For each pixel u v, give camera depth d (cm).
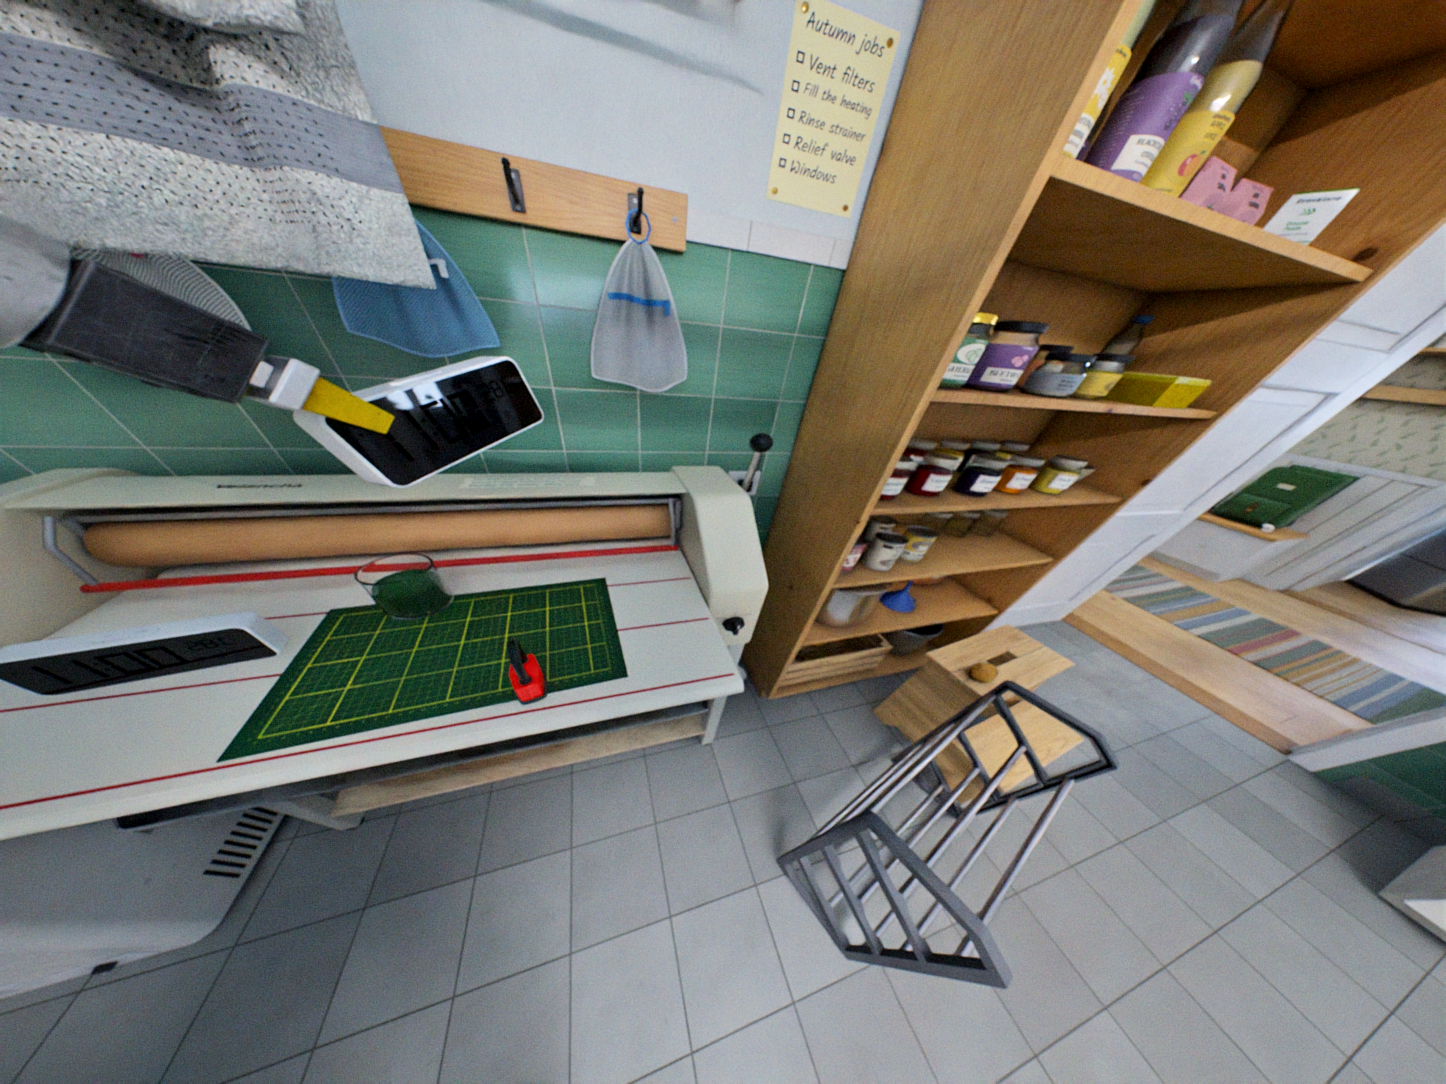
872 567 92.4
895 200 53.2
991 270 42.8
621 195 50.4
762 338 69.8
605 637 50.5
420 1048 62.8
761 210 56.5
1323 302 64.5
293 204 25.9
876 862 54.6
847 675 134.7
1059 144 35.9
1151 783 116.7
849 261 63.4
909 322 53.5
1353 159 60.6
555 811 95.1
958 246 45.5
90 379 50.5
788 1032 67.8
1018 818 103.9
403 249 29.5
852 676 134.5
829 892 85.9
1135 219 46.8
